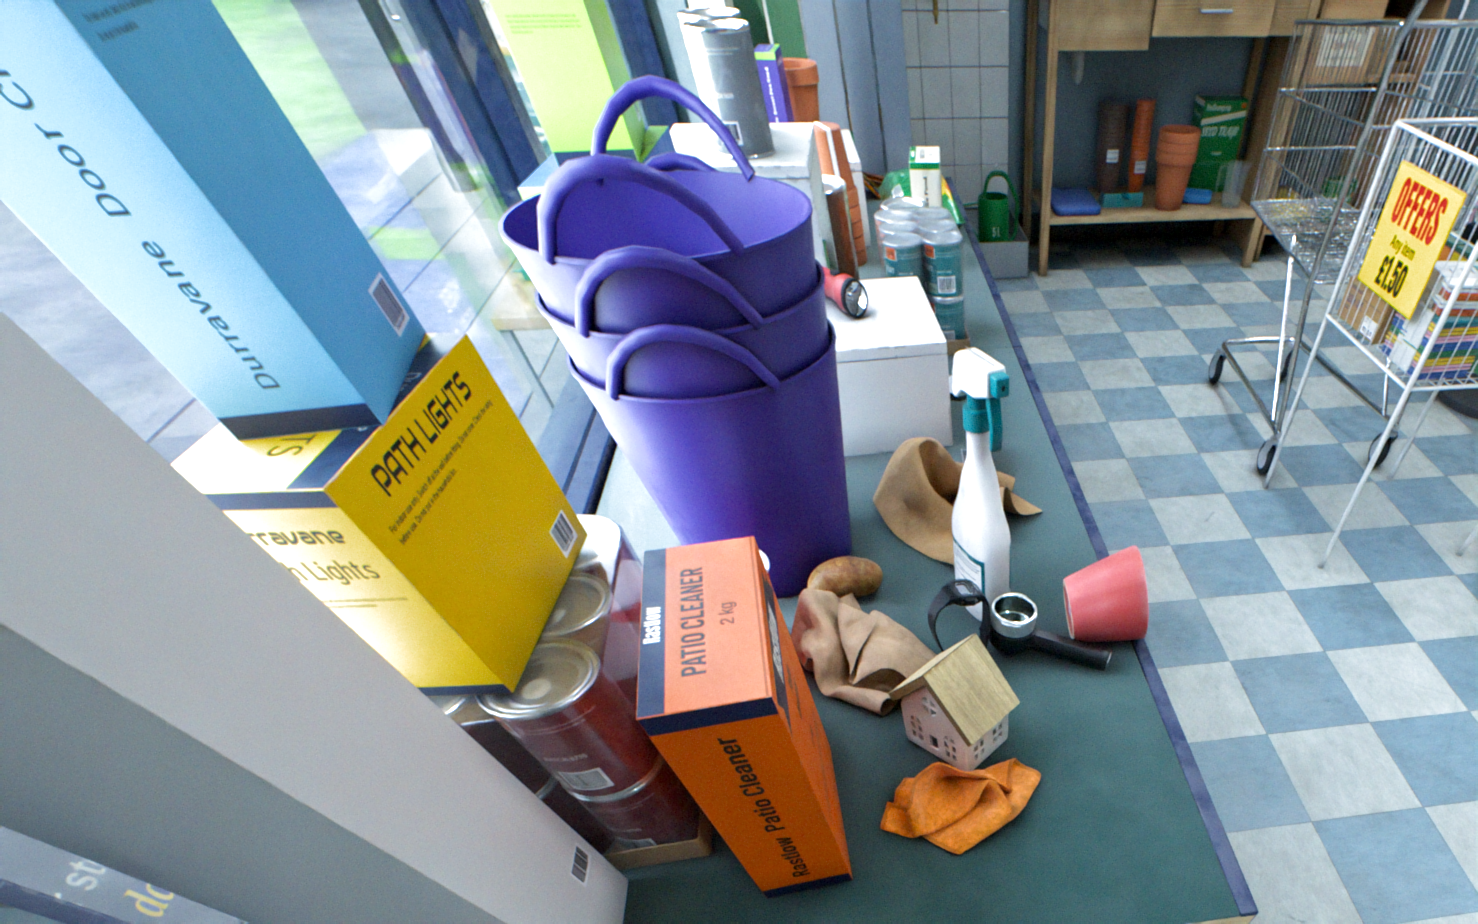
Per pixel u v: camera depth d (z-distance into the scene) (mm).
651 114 1666
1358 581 1859
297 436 345
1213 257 3309
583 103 703
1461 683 1637
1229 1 2485
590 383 605
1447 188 1304
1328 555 1853
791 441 663
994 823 611
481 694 440
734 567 456
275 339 313
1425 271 1382
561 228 617
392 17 1729
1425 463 2223
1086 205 2986
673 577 449
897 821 630
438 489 388
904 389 949
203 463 329
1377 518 2036
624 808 536
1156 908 590
